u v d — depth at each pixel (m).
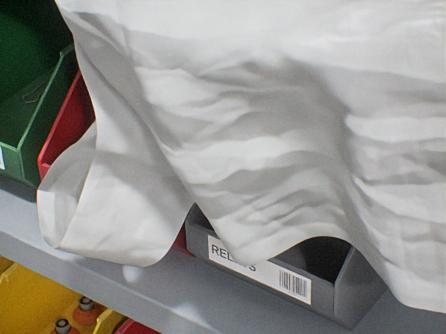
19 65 0.910
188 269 0.743
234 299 0.718
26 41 0.908
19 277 1.003
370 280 0.689
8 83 0.906
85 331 1.060
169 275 0.739
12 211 0.798
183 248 0.733
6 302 0.998
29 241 0.772
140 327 0.951
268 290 0.711
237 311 0.709
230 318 0.705
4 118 0.888
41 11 0.912
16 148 0.774
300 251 0.749
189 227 0.704
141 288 0.729
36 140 0.780
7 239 0.784
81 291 0.763
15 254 0.789
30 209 0.799
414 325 0.694
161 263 0.748
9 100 0.909
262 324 0.699
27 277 1.013
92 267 0.748
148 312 0.729
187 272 0.740
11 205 0.804
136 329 0.946
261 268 0.681
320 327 0.696
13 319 1.016
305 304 0.681
